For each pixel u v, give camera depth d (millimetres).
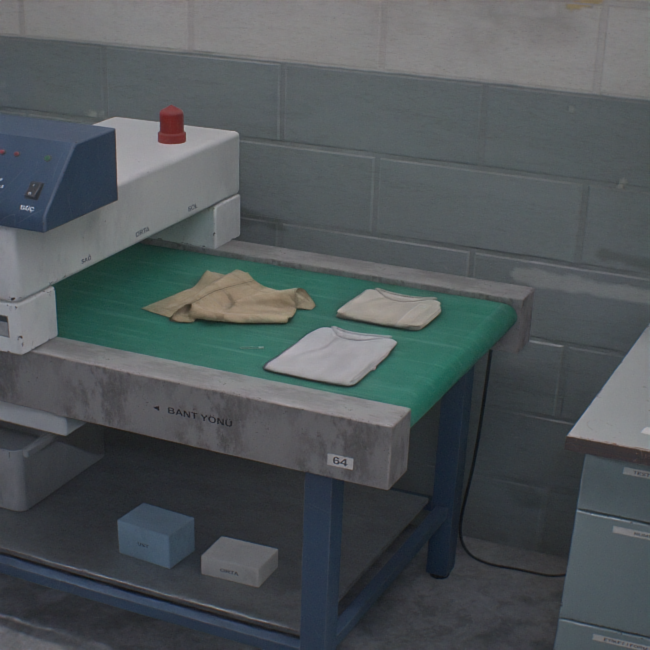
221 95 2762
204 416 2075
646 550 1937
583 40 2399
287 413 2004
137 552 2455
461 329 2312
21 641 2533
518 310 2434
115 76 2855
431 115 2583
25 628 2575
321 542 2095
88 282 2509
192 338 2262
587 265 2568
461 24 2485
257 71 2705
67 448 2705
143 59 2809
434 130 2593
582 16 2382
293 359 2153
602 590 1996
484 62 2496
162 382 2084
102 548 2496
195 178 2530
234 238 2886
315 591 2141
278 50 2668
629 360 2147
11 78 2974
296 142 2732
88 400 2165
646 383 2063
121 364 2130
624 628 2006
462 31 2490
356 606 2344
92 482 2739
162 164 2420
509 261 2632
